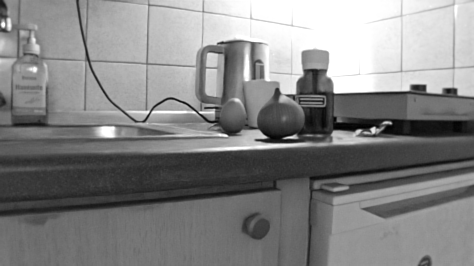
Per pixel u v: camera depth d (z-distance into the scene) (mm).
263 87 768
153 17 926
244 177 396
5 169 285
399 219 542
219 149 388
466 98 731
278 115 486
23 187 292
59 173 306
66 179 309
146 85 933
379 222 519
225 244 413
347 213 484
